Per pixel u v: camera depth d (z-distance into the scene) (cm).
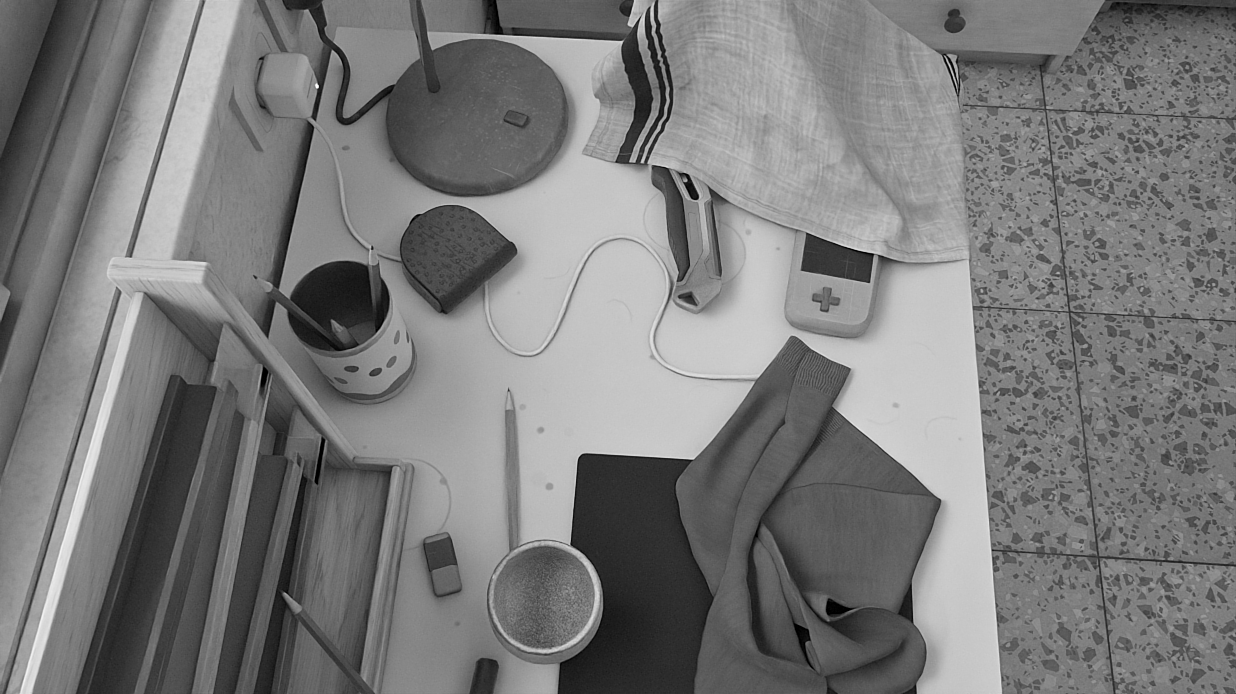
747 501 76.7
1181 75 185.9
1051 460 157.2
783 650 73.8
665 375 82.9
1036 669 145.1
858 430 80.9
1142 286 169.0
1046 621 147.7
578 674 73.5
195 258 73.2
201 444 53.8
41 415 59.2
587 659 73.9
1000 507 154.3
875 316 85.0
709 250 85.1
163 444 53.0
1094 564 150.9
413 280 84.4
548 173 90.5
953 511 78.5
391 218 88.8
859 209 85.9
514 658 74.2
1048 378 162.6
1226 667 145.2
